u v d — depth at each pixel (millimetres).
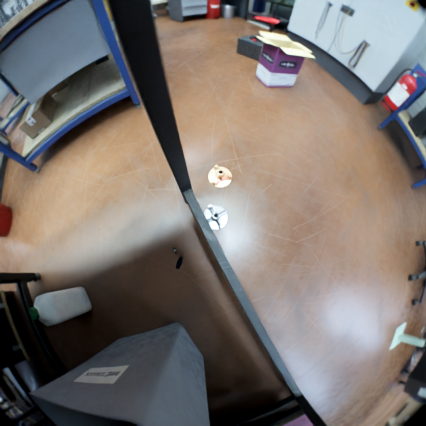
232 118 798
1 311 300
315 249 618
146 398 129
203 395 256
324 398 341
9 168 760
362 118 888
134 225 645
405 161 802
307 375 431
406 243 599
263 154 737
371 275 566
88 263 594
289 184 697
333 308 537
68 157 747
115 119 811
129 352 334
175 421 111
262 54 732
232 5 1471
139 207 665
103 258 603
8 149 431
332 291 561
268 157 733
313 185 698
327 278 580
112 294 562
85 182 699
